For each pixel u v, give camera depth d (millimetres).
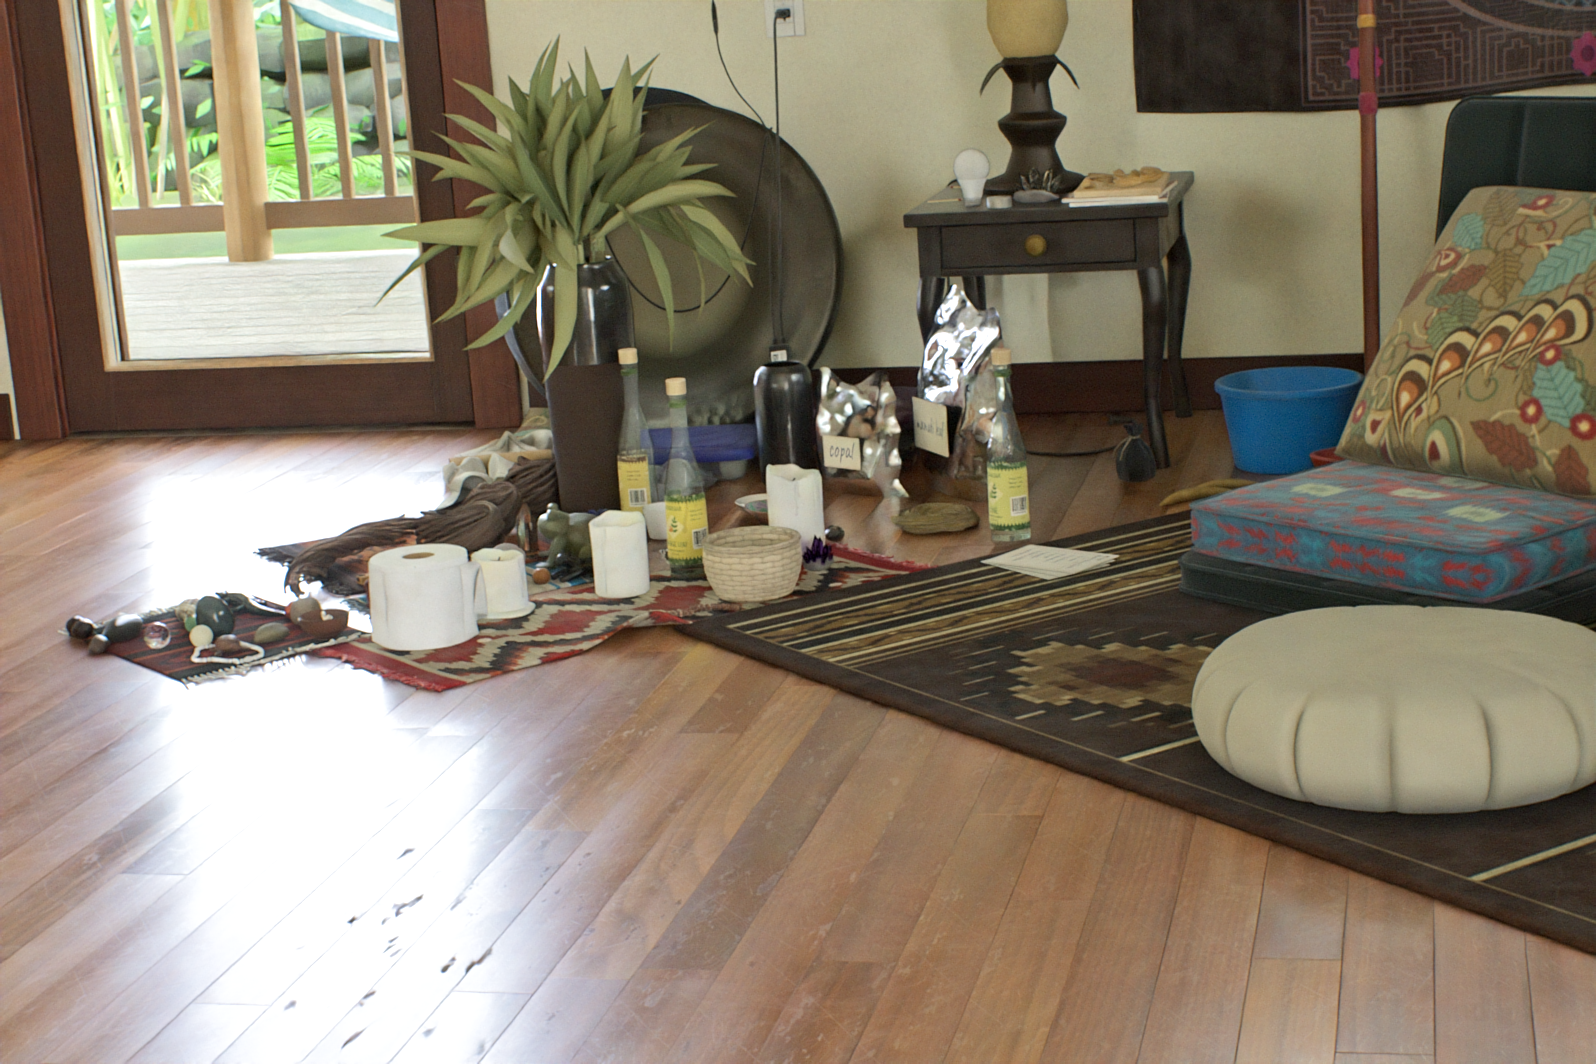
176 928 2523
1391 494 3334
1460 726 2515
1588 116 3483
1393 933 2310
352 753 3036
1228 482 4054
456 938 2448
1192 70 4578
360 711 3201
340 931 2486
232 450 4965
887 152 4742
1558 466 3250
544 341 4069
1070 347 4750
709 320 4677
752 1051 2159
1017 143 4405
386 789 2897
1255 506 3341
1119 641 3241
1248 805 2631
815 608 3493
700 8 4757
